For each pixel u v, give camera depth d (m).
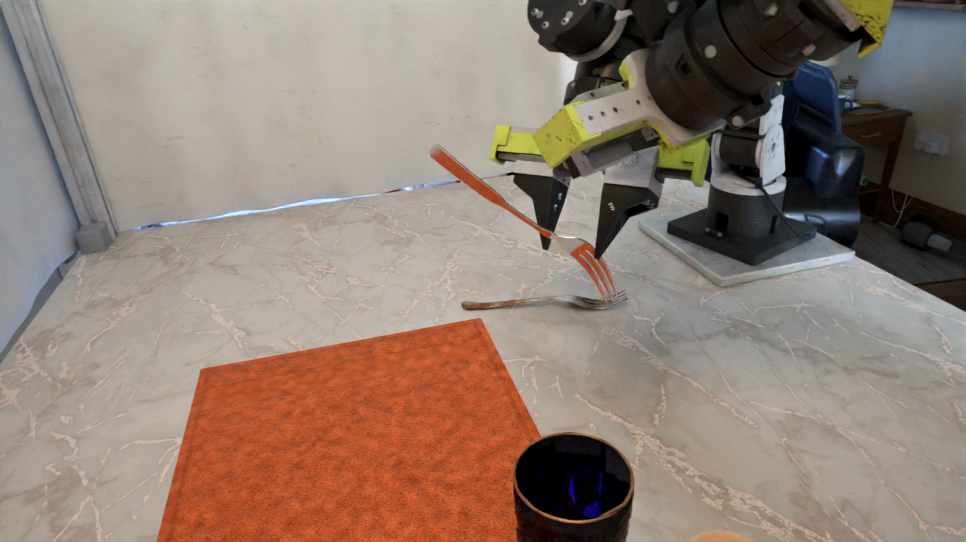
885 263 2.638
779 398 0.552
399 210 1.034
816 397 0.550
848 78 2.975
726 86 0.314
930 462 0.473
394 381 0.600
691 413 0.541
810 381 0.571
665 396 0.564
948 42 2.571
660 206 0.986
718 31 0.299
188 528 0.451
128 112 0.957
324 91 1.021
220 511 0.464
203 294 0.797
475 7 1.031
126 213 1.015
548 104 1.136
